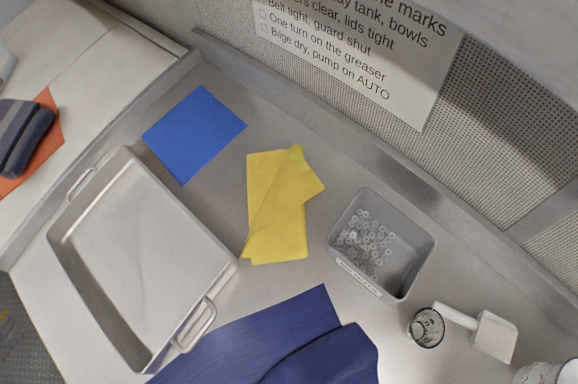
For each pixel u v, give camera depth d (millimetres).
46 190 504
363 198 449
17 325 1240
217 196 489
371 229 464
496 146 308
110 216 475
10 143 475
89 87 599
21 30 731
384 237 459
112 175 494
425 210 466
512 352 377
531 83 230
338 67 389
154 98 560
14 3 283
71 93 596
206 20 515
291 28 390
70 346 398
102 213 477
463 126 323
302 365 370
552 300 378
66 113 573
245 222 473
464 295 427
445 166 390
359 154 486
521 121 264
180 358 396
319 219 474
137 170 507
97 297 424
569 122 225
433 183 416
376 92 377
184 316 417
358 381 384
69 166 478
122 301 423
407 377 388
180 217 473
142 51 634
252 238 457
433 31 261
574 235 298
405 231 434
